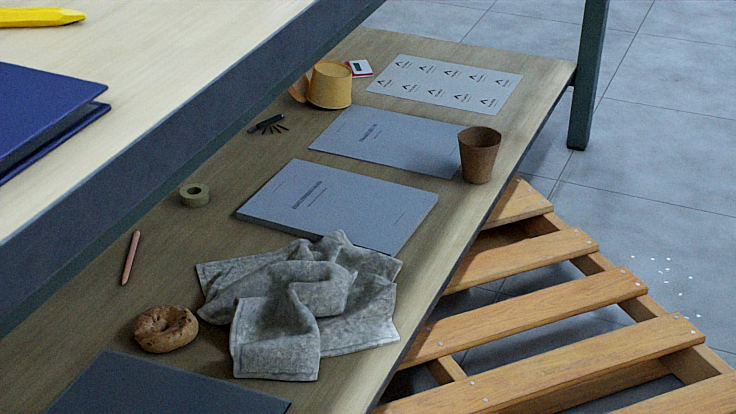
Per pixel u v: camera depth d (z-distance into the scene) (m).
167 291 1.586
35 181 0.535
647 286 1.752
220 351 1.466
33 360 1.452
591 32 2.221
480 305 1.885
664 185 2.246
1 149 0.532
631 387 1.703
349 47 2.376
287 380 1.415
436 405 1.504
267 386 1.405
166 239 1.706
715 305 1.890
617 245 2.051
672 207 2.171
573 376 1.559
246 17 0.726
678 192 2.222
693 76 2.711
